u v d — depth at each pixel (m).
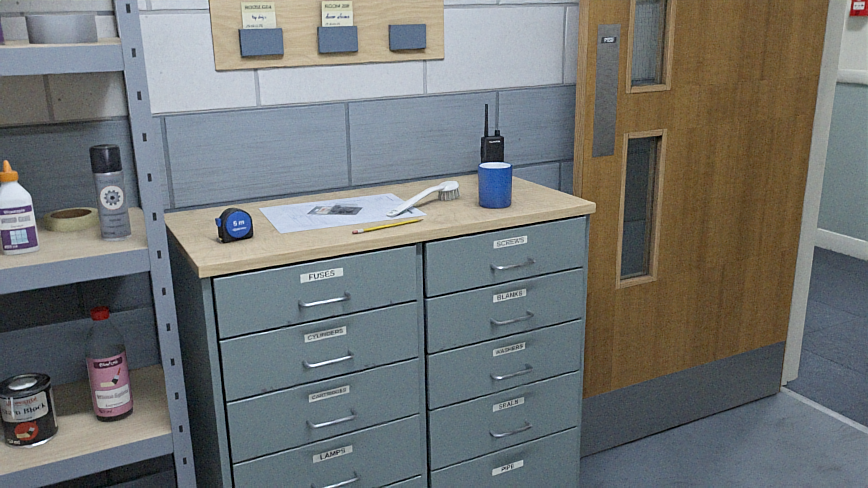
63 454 1.562
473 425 1.878
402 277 1.683
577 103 2.136
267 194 1.968
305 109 1.959
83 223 1.648
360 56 1.982
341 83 1.985
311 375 1.640
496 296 1.812
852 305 3.631
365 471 1.765
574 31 2.271
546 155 2.336
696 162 2.351
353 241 1.607
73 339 1.840
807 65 2.467
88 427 1.660
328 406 1.678
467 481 1.913
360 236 1.640
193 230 1.704
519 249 1.809
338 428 1.704
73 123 1.728
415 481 1.839
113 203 1.544
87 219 1.653
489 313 1.815
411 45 2.023
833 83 2.623
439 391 1.805
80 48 1.379
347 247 1.602
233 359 1.550
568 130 2.350
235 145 1.900
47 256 1.475
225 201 1.924
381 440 1.764
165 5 1.751
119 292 1.861
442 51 2.084
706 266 2.485
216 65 1.826
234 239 1.616
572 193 2.418
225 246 1.587
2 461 1.542
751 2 2.291
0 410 1.573
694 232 2.422
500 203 1.837
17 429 1.572
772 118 2.454
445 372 1.800
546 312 1.895
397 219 1.764
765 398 2.803
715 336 2.590
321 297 1.605
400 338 1.719
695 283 2.482
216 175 1.897
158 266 1.534
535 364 1.920
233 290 1.515
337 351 1.655
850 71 4.159
